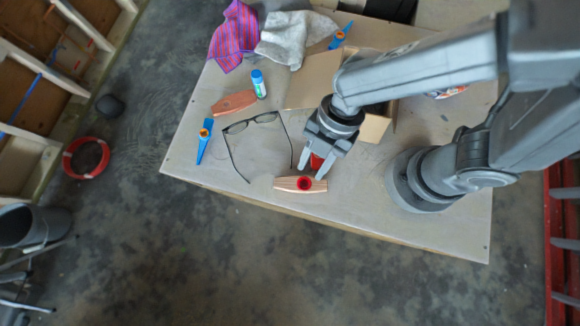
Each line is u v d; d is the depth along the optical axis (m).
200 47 1.799
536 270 1.356
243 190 0.531
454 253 0.490
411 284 1.345
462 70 0.164
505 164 0.263
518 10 0.142
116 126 1.632
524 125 0.211
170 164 0.549
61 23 1.486
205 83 0.606
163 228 1.445
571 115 0.165
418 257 1.383
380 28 0.645
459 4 0.664
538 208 1.448
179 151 0.557
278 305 1.325
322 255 1.393
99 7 1.687
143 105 1.673
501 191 1.479
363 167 0.541
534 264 1.364
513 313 1.299
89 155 1.578
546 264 1.344
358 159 0.546
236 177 0.539
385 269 1.368
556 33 0.132
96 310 1.329
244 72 0.613
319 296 1.335
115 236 1.436
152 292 1.351
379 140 0.539
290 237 1.422
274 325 1.299
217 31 0.643
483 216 0.509
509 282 1.341
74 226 1.455
